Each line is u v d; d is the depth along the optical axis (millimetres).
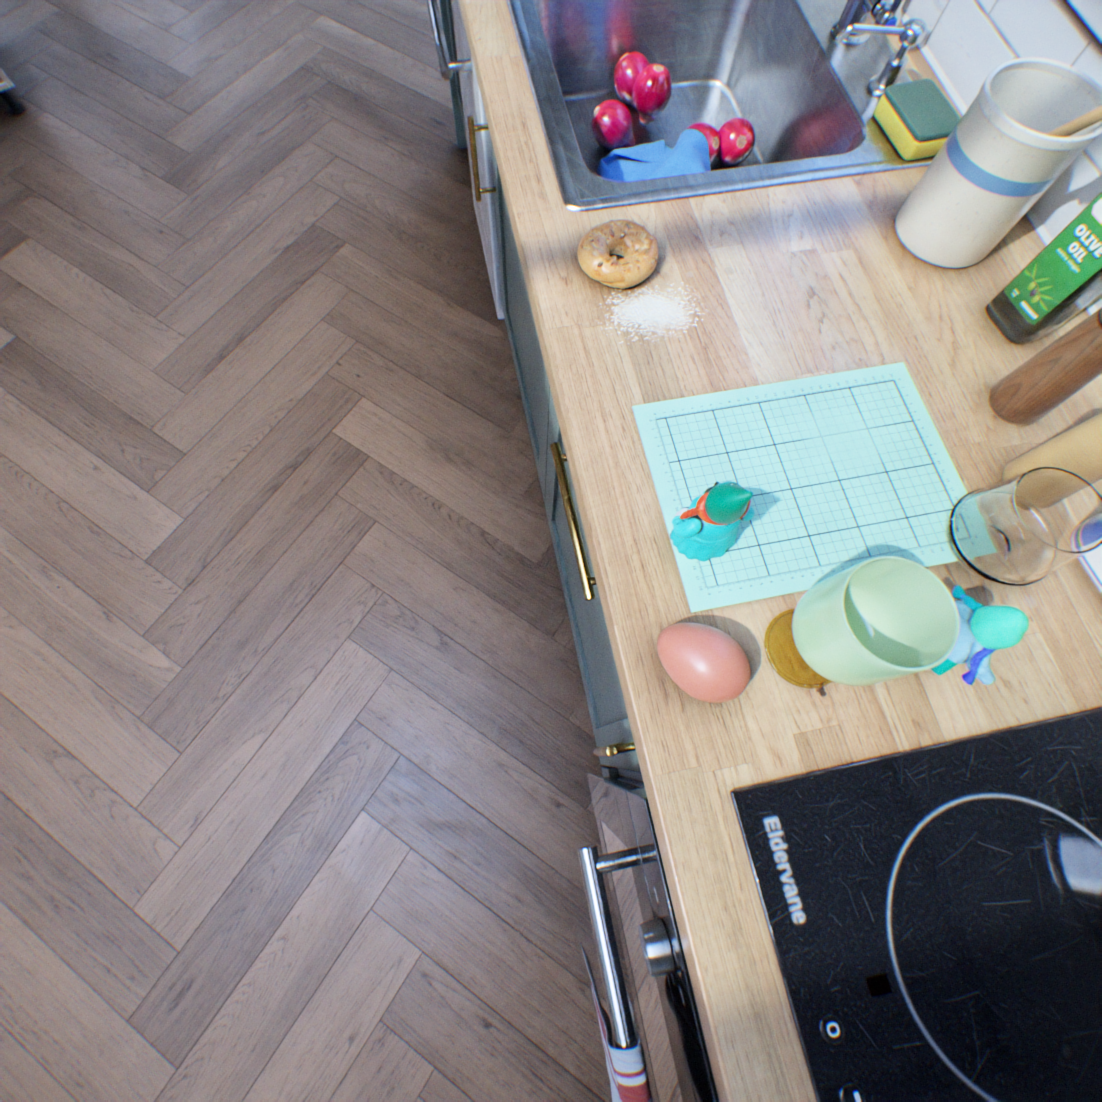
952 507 554
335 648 1403
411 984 1174
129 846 1250
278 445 1589
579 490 566
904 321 633
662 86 903
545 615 1440
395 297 1771
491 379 1676
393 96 2081
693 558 528
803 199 693
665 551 536
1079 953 428
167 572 1460
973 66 727
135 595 1439
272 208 1886
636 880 647
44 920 1200
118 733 1328
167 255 1811
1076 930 433
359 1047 1137
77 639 1399
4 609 1421
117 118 2016
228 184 1919
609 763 1033
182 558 1474
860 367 611
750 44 936
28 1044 1129
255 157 1964
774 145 916
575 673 1393
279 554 1482
